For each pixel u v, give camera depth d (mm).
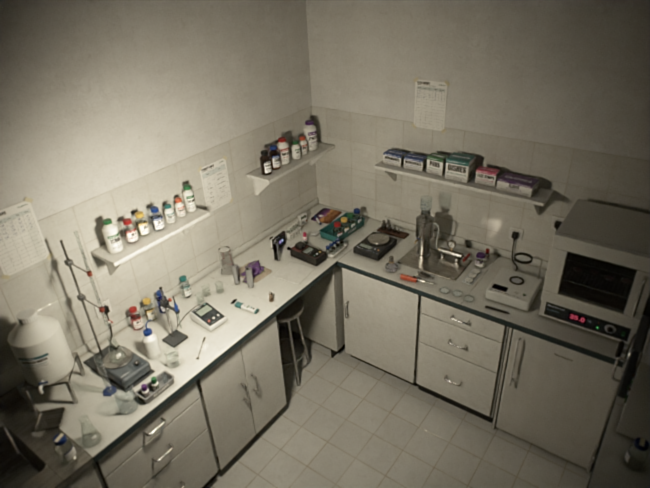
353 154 3668
